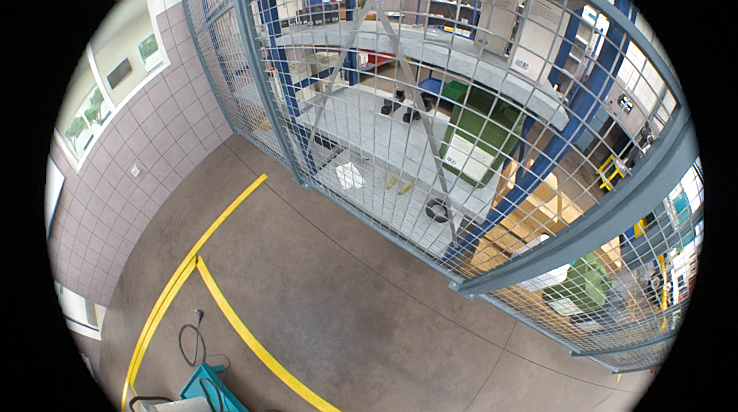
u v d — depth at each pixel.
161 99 0.718
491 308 0.846
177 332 0.621
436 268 0.878
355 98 0.853
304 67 0.710
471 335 0.777
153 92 0.609
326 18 0.601
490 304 0.859
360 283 0.937
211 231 1.040
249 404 0.496
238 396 0.509
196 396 0.337
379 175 1.135
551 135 1.843
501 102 0.374
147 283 0.729
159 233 0.981
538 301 0.712
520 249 0.788
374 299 0.895
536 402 0.436
